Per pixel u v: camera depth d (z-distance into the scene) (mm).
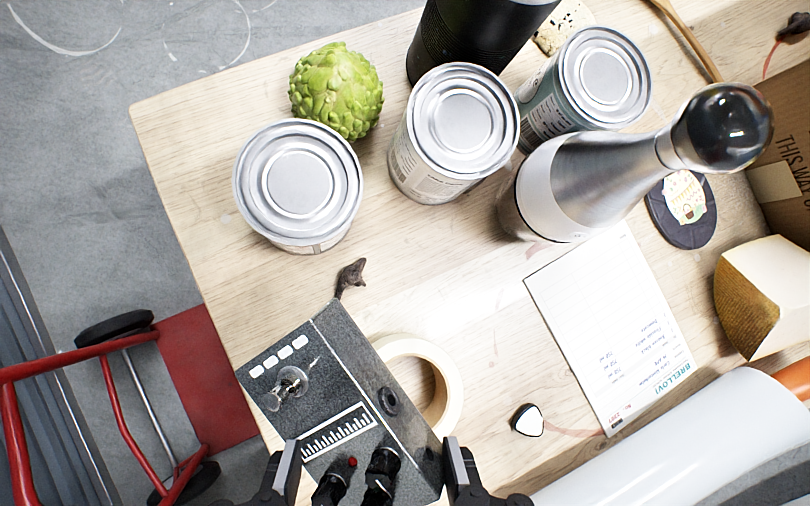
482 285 491
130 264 1232
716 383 495
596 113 397
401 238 478
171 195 439
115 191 1236
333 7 1385
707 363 537
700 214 535
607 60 407
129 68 1263
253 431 1255
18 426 609
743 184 565
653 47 553
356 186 358
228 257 445
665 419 474
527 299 499
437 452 234
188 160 444
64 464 1068
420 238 481
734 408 453
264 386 226
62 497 1036
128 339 1018
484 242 494
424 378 472
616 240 519
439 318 479
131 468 1195
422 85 374
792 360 561
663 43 556
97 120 1238
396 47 490
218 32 1316
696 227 537
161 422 1219
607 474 436
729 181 561
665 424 466
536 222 398
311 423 224
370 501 213
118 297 1221
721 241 552
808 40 595
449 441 226
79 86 1234
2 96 1199
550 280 501
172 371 1226
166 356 1226
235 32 1325
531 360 495
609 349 508
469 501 185
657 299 524
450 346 479
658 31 556
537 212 389
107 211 1229
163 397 1225
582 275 508
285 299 452
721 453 432
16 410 611
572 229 378
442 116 374
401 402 232
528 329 497
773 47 587
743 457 435
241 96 457
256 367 224
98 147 1235
